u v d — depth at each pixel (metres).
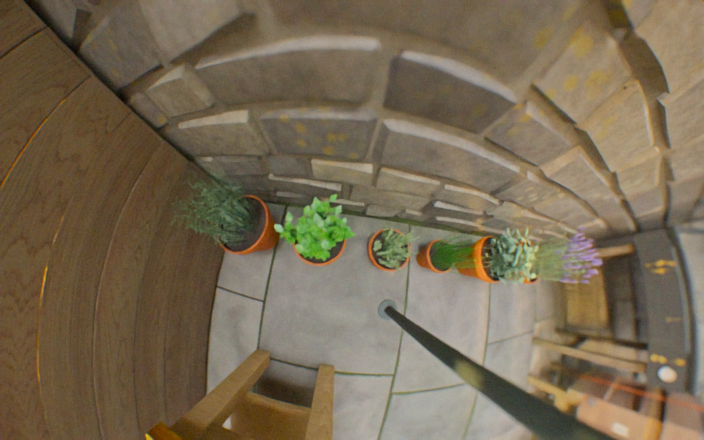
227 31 0.101
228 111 0.249
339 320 0.569
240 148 0.347
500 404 0.070
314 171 0.442
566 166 0.153
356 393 0.455
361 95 0.204
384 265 0.530
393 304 0.584
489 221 0.537
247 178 0.533
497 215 0.457
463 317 0.563
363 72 0.161
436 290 0.611
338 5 0.085
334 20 0.104
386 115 0.243
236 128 0.275
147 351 0.207
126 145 0.165
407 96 0.188
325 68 0.161
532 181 0.243
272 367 0.483
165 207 0.318
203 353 0.438
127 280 0.197
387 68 0.160
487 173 0.290
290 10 0.089
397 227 0.707
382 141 0.293
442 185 0.413
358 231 0.696
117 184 0.166
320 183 0.510
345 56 0.140
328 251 0.471
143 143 0.207
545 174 0.206
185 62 0.125
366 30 0.114
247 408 0.275
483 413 0.352
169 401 0.205
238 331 0.527
